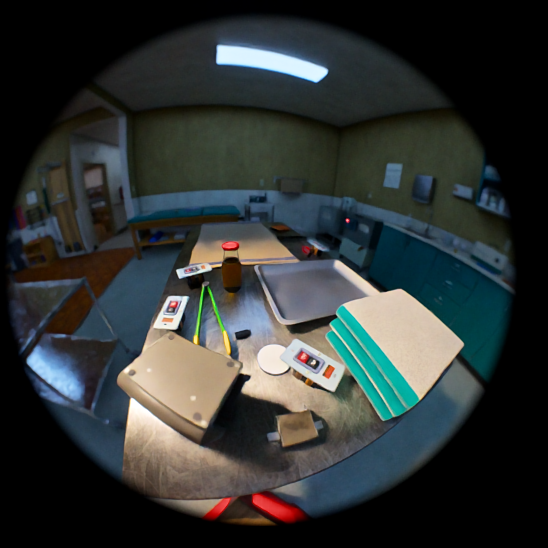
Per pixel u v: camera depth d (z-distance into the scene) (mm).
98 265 2223
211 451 144
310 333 350
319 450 146
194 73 1152
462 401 523
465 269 861
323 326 368
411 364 163
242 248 753
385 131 1798
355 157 2612
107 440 437
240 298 452
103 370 655
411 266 1468
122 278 1943
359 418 180
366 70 849
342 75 1064
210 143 2461
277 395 228
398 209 2008
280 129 2588
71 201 2025
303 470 123
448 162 1067
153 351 180
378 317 254
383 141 1910
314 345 320
